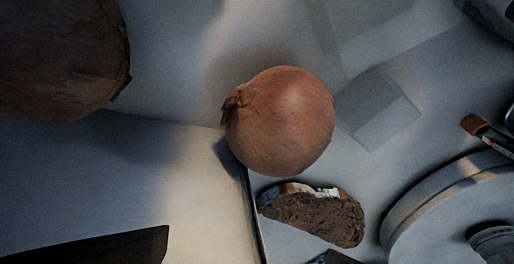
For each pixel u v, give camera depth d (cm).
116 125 18.7
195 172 17.7
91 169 15.2
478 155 29.8
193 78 19.3
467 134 28.8
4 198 12.5
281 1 17.2
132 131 18.7
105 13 11.7
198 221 14.9
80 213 13.0
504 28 19.2
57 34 10.2
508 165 27.8
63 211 12.8
